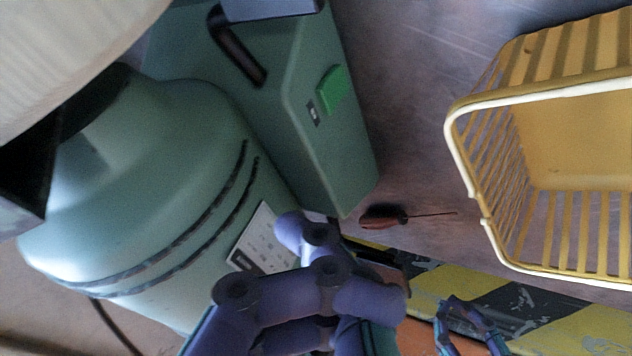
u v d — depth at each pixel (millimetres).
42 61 93
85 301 547
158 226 165
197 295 209
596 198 271
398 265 326
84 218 166
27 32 89
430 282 673
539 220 323
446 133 174
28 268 473
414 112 282
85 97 182
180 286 197
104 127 162
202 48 254
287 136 240
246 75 212
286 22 215
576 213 294
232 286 75
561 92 131
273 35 219
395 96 277
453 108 165
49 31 92
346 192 308
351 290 77
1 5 85
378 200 428
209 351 62
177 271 184
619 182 241
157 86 196
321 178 270
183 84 222
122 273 173
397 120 298
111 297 189
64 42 96
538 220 323
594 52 143
